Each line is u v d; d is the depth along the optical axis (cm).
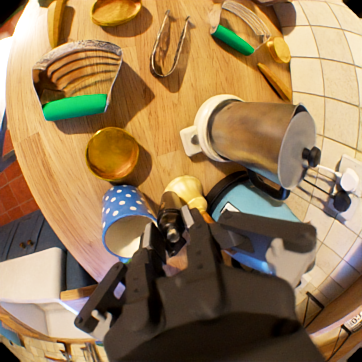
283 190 21.7
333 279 32.9
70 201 23.8
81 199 24.6
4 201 76.9
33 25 6.3
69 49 13.0
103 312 6.7
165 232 12.7
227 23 20.7
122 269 9.4
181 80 23.6
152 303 5.6
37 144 17.9
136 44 18.1
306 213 43.9
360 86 14.3
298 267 5.0
